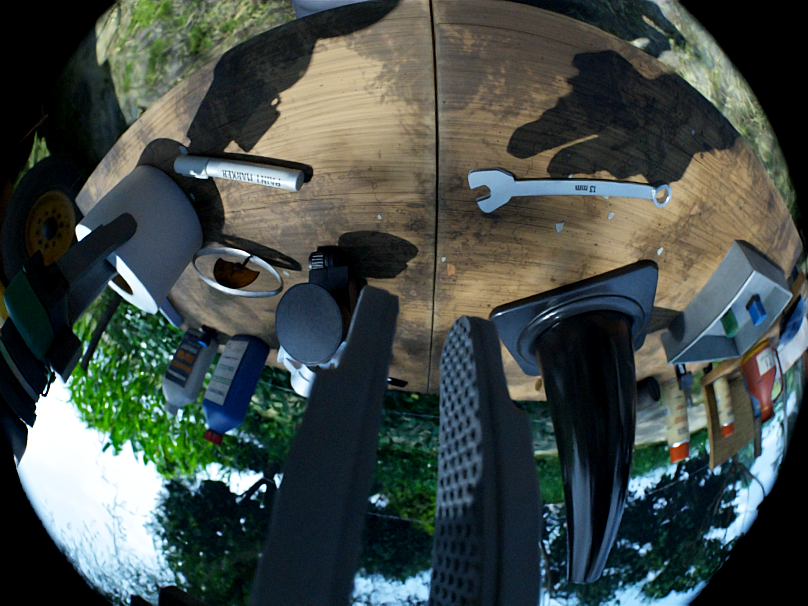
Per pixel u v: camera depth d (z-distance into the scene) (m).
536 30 0.066
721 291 0.120
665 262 0.158
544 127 0.116
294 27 0.080
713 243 0.111
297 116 0.136
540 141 0.125
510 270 0.223
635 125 0.087
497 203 0.166
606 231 0.161
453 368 0.075
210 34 0.403
